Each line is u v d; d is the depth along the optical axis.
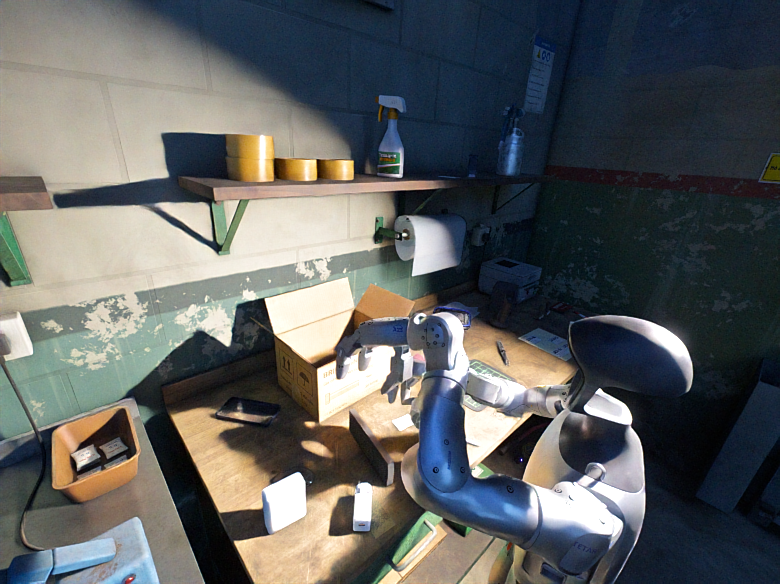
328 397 0.941
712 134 1.519
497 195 1.785
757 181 1.456
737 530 1.612
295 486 0.666
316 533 0.683
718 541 1.560
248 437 0.892
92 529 0.672
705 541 1.556
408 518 0.719
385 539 0.679
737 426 1.472
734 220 1.530
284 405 1.005
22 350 0.719
